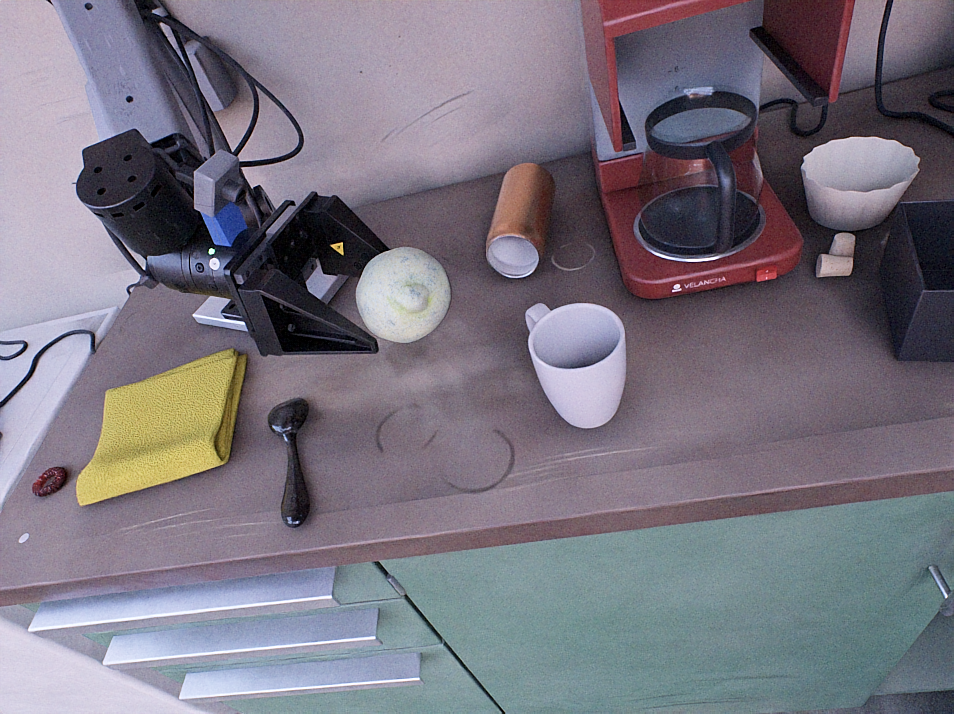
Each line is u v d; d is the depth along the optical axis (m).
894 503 0.536
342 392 0.704
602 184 0.768
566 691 0.959
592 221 0.804
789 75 0.556
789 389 0.556
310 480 0.627
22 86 0.871
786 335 0.598
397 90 0.877
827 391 0.545
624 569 0.633
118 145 0.442
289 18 0.807
